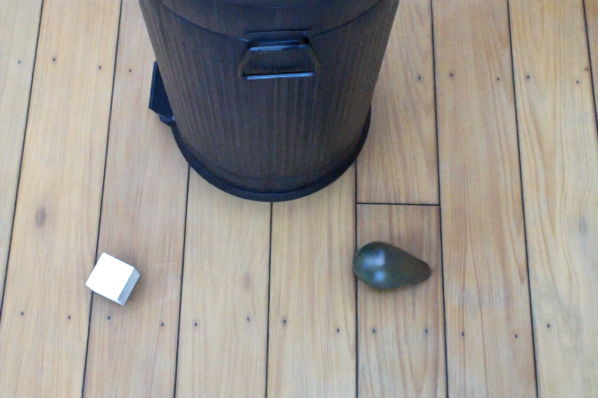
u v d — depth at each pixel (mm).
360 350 1110
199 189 1177
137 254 1144
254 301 1127
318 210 1172
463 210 1178
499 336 1121
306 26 708
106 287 1077
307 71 782
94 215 1161
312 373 1098
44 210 1161
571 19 1286
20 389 1081
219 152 1043
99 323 1111
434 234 1166
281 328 1116
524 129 1222
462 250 1159
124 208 1165
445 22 1278
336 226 1165
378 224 1168
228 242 1153
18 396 1078
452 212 1177
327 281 1139
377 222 1169
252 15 683
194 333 1111
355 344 1112
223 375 1094
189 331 1111
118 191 1173
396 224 1169
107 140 1199
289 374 1097
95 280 1080
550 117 1230
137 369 1093
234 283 1134
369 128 1216
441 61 1255
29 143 1193
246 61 743
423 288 1140
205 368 1096
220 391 1087
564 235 1171
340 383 1095
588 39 1275
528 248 1163
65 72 1231
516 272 1151
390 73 1246
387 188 1186
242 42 731
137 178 1180
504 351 1115
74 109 1212
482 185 1192
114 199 1169
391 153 1204
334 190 1183
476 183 1192
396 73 1246
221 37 731
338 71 827
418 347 1113
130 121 1209
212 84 841
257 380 1093
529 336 1122
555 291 1144
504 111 1231
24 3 1267
